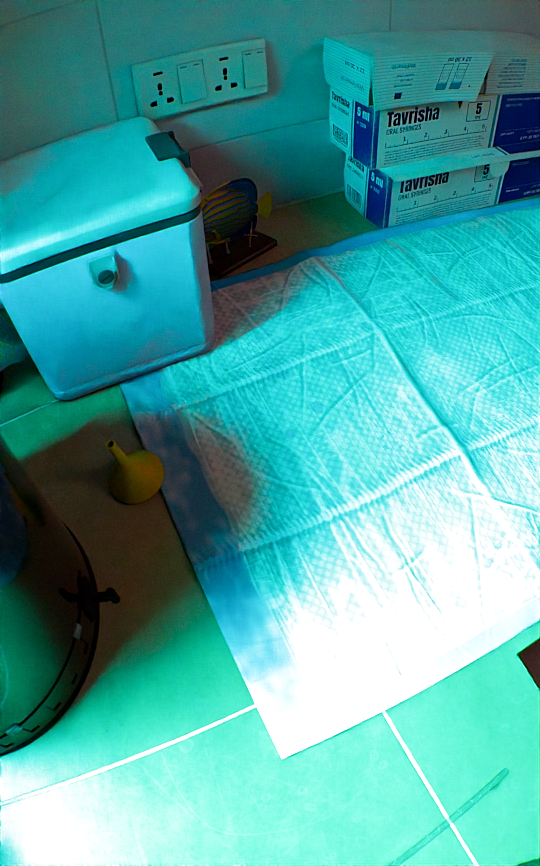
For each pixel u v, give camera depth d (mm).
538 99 727
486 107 707
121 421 628
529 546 518
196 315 613
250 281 744
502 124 746
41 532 400
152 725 449
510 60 646
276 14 590
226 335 689
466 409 614
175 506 564
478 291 719
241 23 584
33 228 480
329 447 595
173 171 517
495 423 601
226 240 745
